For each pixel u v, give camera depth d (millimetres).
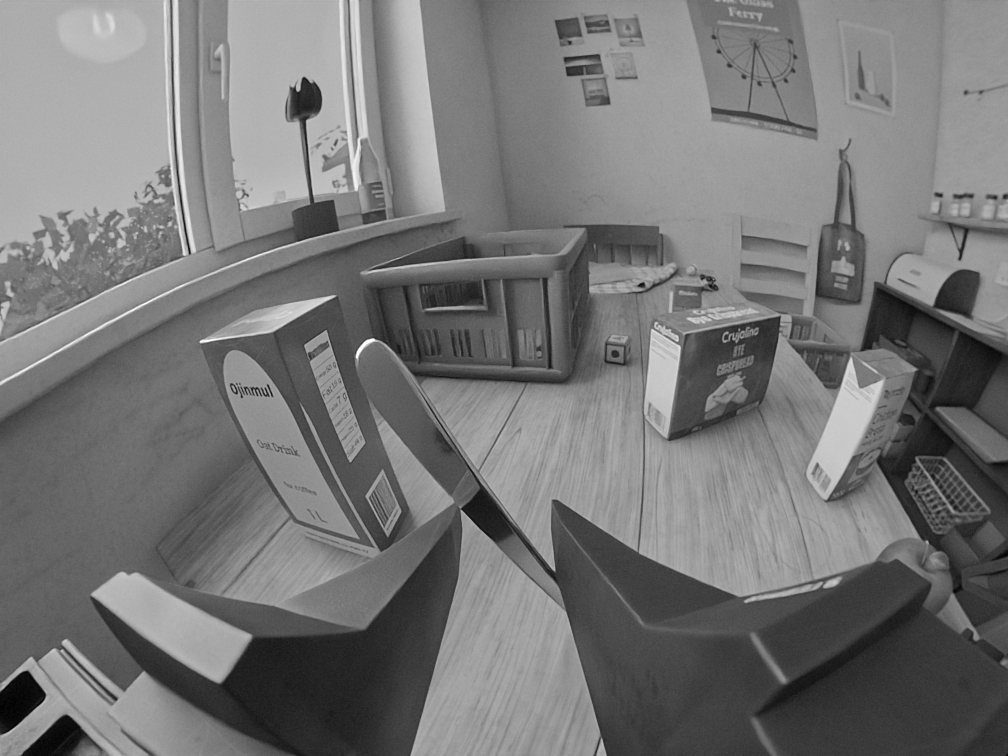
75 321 205
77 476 147
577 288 491
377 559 56
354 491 209
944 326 507
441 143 807
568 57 911
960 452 398
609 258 1288
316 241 449
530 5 809
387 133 801
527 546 77
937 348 551
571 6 768
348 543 235
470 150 971
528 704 128
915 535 110
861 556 129
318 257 502
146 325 219
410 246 747
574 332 479
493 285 417
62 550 111
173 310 251
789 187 837
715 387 301
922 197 492
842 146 622
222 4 219
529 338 567
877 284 749
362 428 224
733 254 1013
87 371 168
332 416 193
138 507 216
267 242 546
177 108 271
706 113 846
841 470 174
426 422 81
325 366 188
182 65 233
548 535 247
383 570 52
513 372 458
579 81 959
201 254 410
